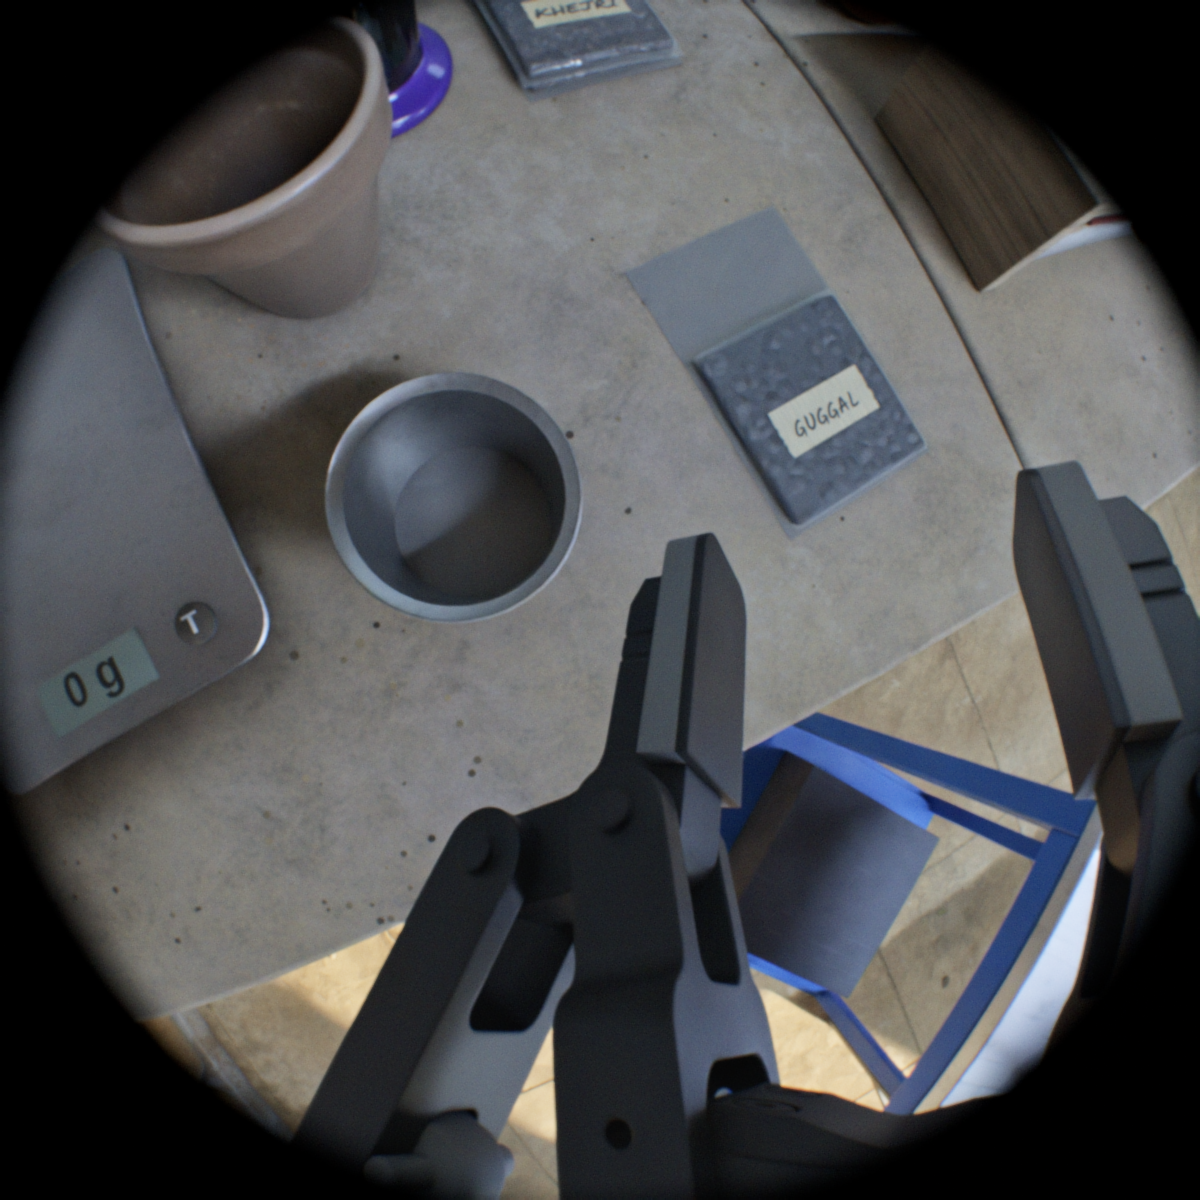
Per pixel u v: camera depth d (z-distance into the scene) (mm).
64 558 207
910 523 272
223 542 217
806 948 794
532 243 257
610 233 262
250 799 229
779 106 278
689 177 268
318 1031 994
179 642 212
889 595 269
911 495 273
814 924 797
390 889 234
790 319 261
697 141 270
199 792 226
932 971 1153
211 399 235
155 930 219
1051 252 286
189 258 154
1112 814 50
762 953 786
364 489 206
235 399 237
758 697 258
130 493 212
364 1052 58
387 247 248
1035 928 323
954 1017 336
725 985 57
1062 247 283
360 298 246
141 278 233
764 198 273
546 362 254
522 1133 1028
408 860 236
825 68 284
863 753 624
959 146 247
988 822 807
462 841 68
